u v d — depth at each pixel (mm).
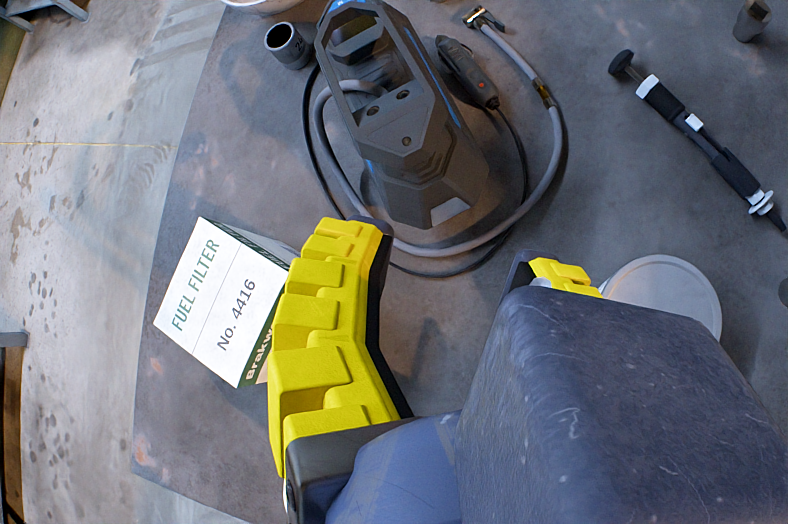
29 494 1466
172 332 319
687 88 405
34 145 1434
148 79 1367
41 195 1428
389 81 321
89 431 1413
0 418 1476
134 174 1372
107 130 1387
